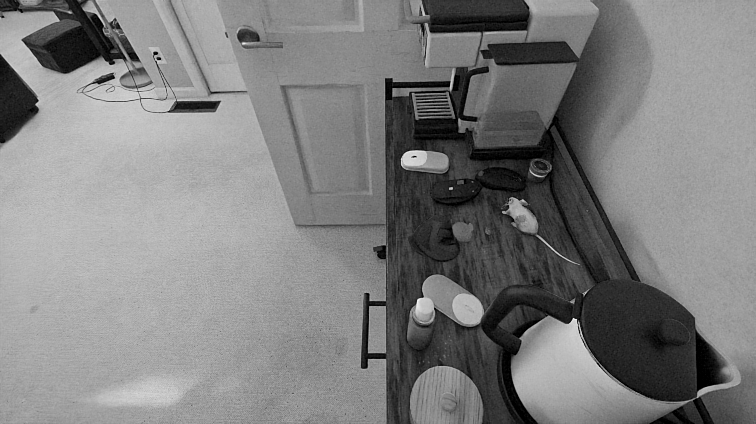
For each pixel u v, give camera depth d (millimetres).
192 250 1686
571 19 639
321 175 1478
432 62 698
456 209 718
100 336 1429
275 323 1447
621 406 334
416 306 458
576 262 633
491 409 488
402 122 907
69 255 1685
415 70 1098
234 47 1048
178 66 2347
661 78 567
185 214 1831
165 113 2412
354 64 1085
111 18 3458
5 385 1318
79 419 1241
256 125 2302
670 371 312
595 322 343
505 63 626
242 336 1415
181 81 2434
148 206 1873
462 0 669
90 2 3739
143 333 1433
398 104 958
